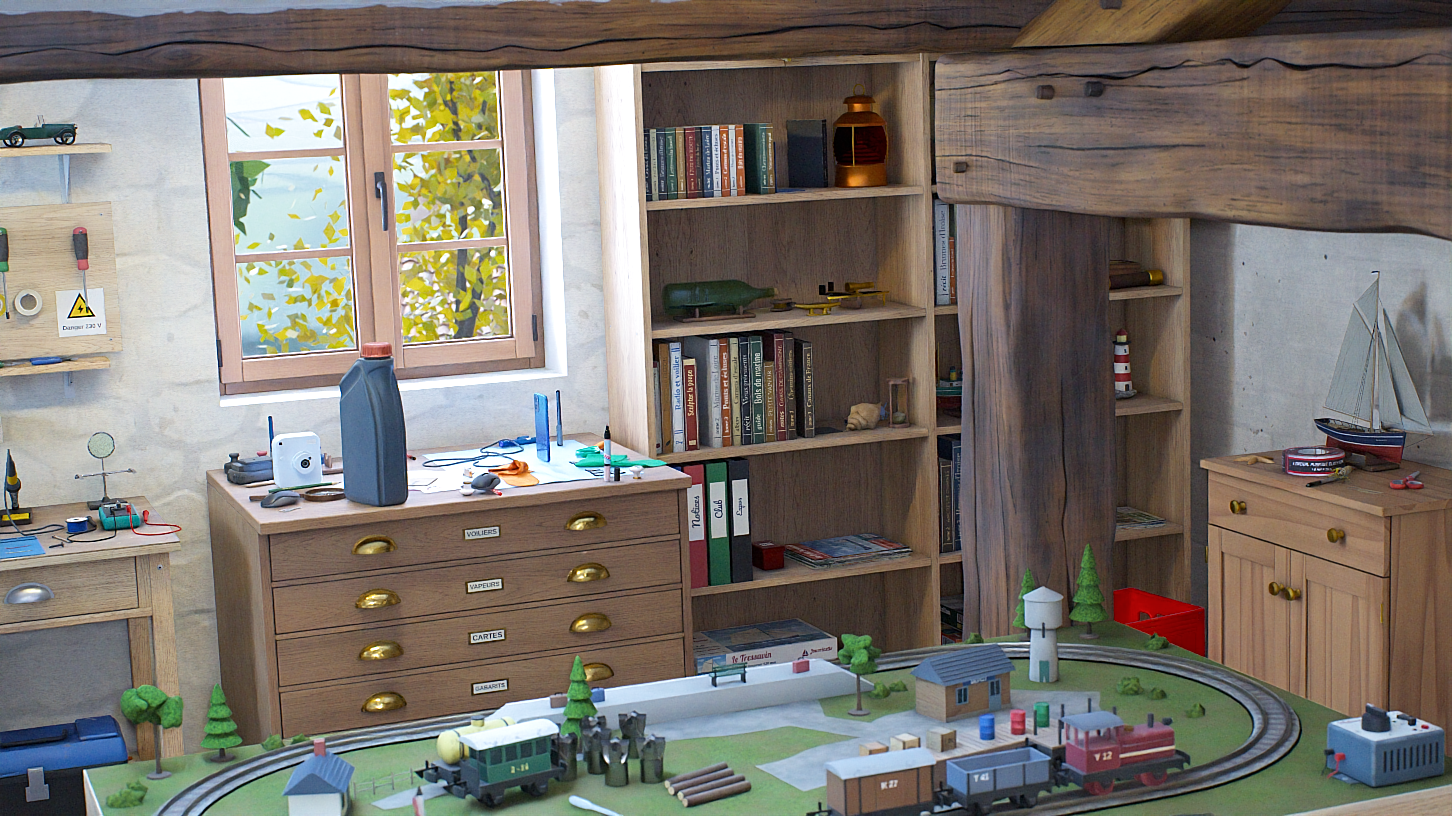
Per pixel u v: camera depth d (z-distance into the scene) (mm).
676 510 5194
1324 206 2984
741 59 3654
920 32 3728
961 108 3908
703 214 5870
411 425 5672
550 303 5898
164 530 5003
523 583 5075
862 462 6142
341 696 4948
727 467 5686
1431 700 5114
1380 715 3078
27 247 5244
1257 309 6099
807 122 5847
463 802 3134
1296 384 5968
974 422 4027
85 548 4840
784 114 5920
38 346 5283
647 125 5779
